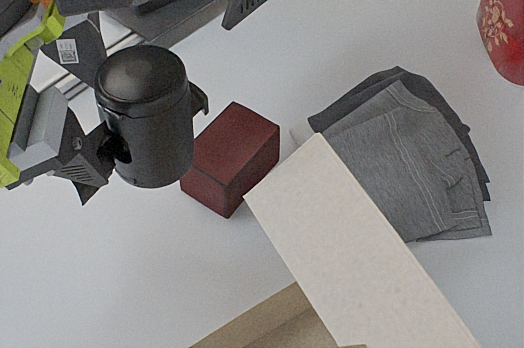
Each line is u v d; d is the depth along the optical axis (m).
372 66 0.630
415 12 0.683
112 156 0.375
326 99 0.603
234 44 0.647
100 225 0.517
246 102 0.599
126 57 0.357
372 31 0.662
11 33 0.278
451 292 0.482
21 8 0.282
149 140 0.355
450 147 0.545
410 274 0.248
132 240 0.509
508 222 0.521
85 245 0.506
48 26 0.290
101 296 0.479
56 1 0.231
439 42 0.654
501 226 0.519
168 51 0.363
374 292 0.251
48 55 0.366
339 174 0.275
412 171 0.525
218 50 0.642
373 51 0.644
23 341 0.455
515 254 0.502
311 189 0.278
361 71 0.626
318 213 0.272
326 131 0.547
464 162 0.540
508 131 0.582
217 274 0.492
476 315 0.470
